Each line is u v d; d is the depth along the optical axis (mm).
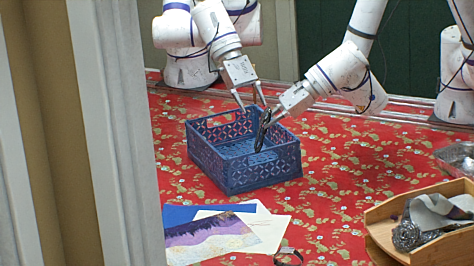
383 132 3737
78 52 1778
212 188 3464
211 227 3241
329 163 3560
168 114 4001
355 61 3249
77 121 1860
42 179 1918
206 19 3334
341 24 5103
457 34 3618
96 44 1757
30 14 1808
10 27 1785
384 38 5036
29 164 1879
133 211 1907
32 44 1833
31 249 1892
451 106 3672
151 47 5625
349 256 3047
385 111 3815
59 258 1996
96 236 1952
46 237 1951
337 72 3252
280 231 3194
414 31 4956
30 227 1881
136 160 1875
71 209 1951
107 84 1796
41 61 1840
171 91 4164
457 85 3637
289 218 3259
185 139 3801
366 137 3712
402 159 3548
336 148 3654
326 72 3255
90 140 1845
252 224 3241
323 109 3906
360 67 3262
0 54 1749
